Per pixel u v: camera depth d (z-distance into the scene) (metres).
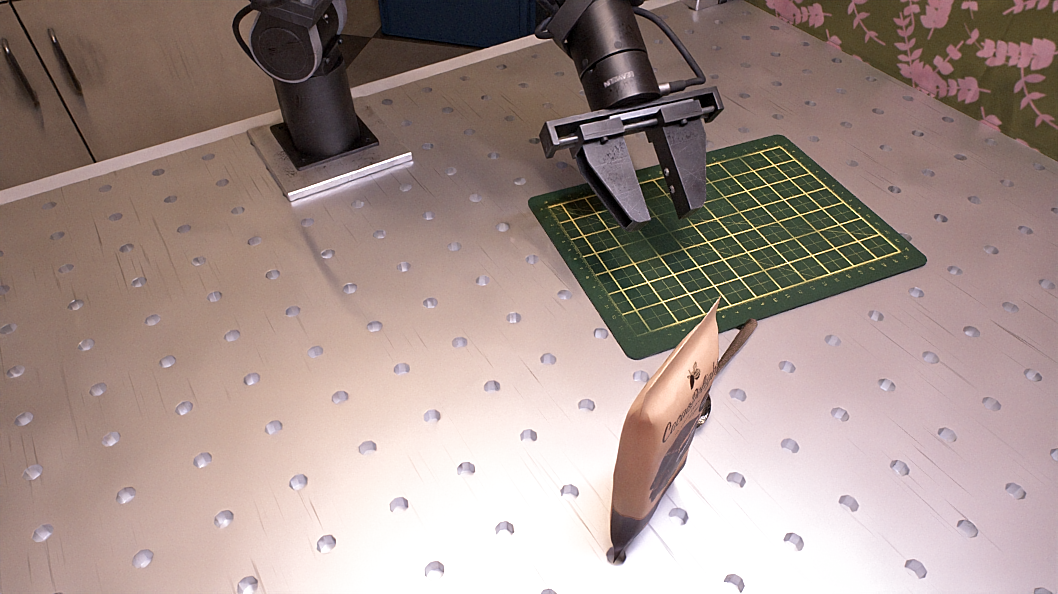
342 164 0.727
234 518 0.472
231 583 0.443
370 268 0.636
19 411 0.532
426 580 0.443
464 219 0.682
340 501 0.480
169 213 0.690
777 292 0.608
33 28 1.258
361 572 0.447
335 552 0.456
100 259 0.646
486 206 0.695
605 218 0.677
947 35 0.785
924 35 0.806
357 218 0.683
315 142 0.717
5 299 0.612
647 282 0.617
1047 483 0.487
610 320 0.587
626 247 0.649
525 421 0.523
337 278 0.627
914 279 0.622
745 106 0.816
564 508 0.476
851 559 0.451
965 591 0.437
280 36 0.624
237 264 0.640
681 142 0.565
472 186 0.717
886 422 0.521
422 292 0.615
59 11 1.262
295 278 0.628
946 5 0.773
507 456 0.503
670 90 0.584
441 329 0.586
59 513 0.476
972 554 0.453
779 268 0.628
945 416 0.525
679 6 0.994
